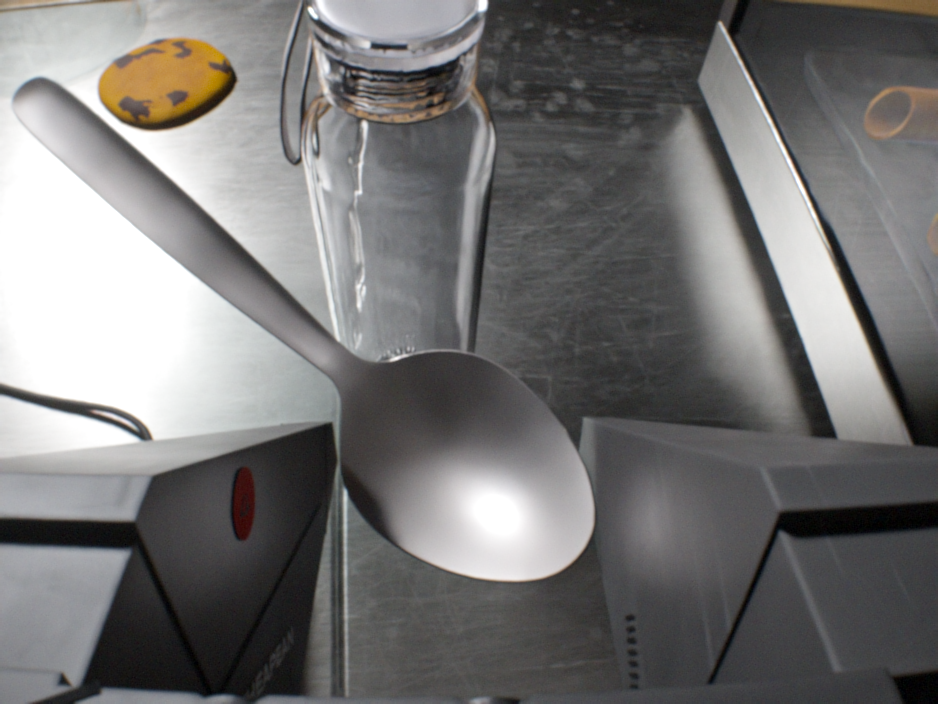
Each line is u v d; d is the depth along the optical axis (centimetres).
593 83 52.1
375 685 29.6
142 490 5.7
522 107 50.1
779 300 42.1
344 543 32.9
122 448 8.3
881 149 40.1
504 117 49.4
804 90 43.1
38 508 5.5
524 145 48.0
